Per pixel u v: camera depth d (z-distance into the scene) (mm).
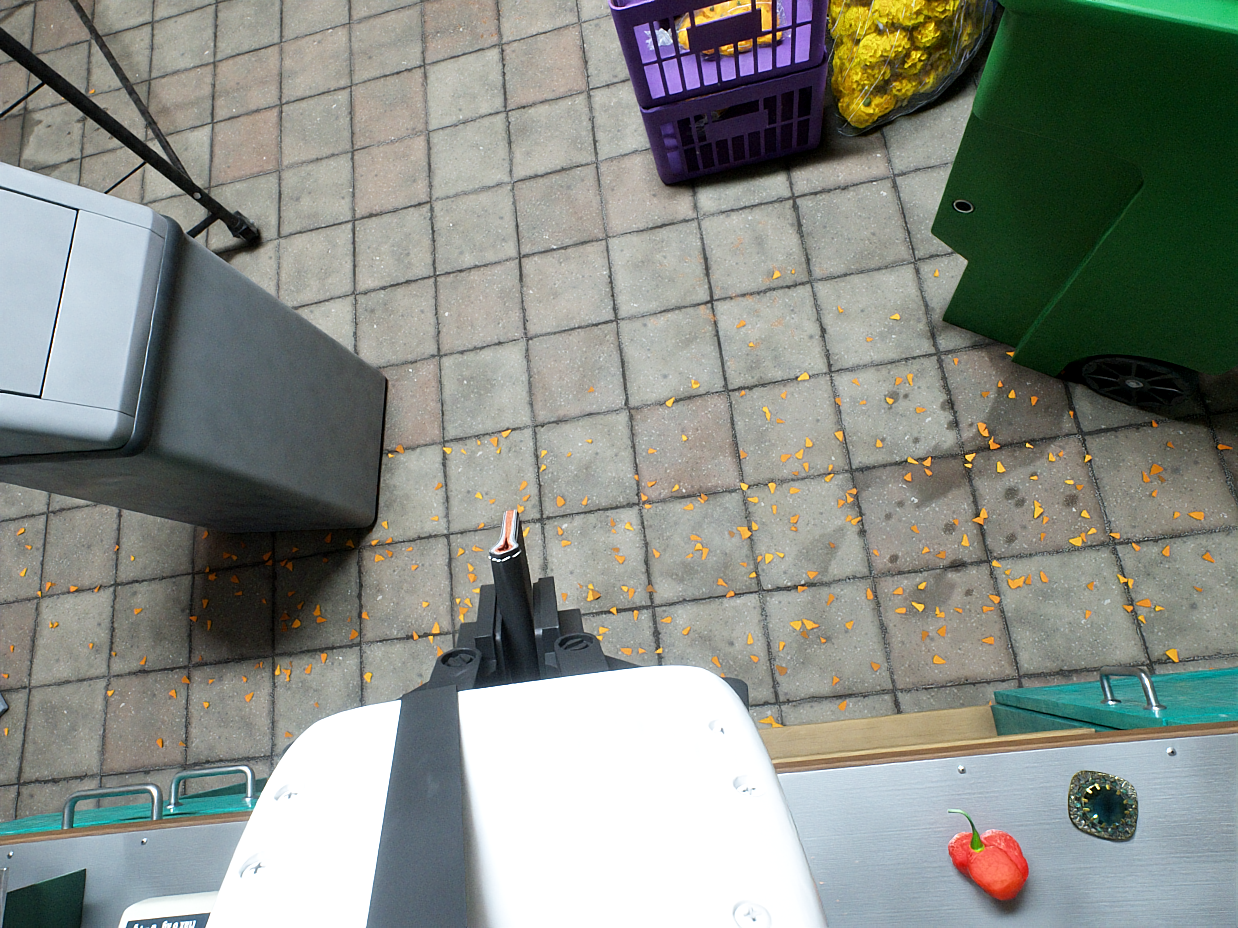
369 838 121
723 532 1407
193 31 2049
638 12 1180
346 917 106
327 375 1410
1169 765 486
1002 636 1264
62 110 2078
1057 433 1326
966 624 1280
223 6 2049
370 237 1750
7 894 564
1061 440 1321
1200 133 771
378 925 91
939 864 499
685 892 105
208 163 1917
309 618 1541
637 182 1635
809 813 523
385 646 1491
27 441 936
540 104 1743
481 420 1571
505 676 210
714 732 144
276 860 120
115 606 1646
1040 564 1279
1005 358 1377
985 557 1300
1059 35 747
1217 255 907
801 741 1190
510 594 215
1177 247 926
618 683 166
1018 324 1303
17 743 1611
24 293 918
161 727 1550
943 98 1533
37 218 942
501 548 221
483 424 1567
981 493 1328
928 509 1340
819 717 1293
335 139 1848
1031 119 855
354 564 1550
